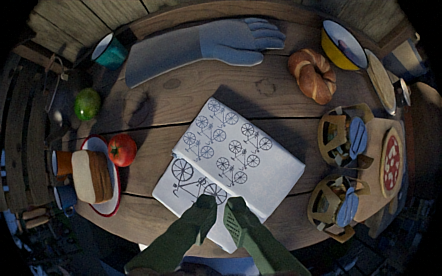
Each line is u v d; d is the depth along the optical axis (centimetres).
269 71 20.5
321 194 17.8
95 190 17.0
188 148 19.0
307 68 16.4
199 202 10.5
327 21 14.5
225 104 20.9
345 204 12.2
